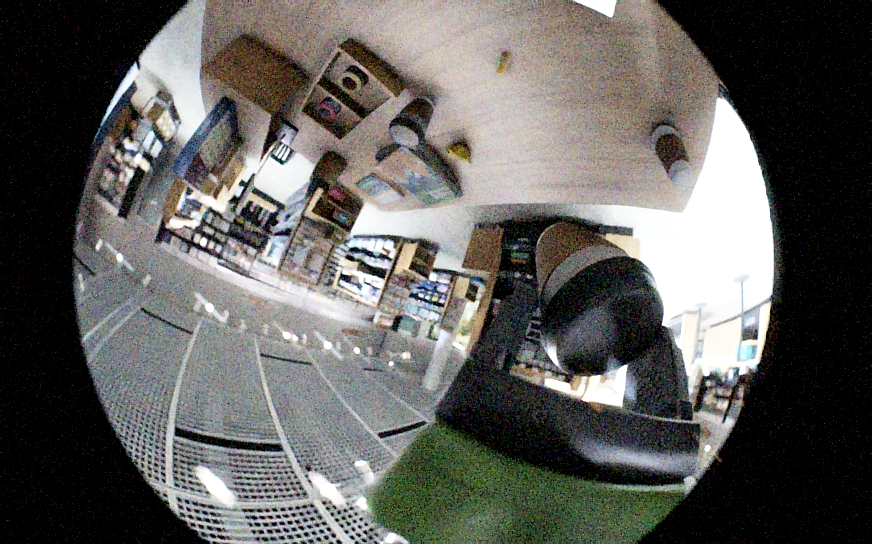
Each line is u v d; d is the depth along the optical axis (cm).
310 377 385.1
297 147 58.9
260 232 400.9
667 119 10.4
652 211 86.2
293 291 497.7
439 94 30.0
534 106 25.1
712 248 52.2
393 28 18.1
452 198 55.7
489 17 13.2
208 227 301.2
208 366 198.2
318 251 255.0
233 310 386.9
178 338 183.9
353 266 420.8
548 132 28.7
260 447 133.1
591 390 409.6
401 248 373.1
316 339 578.2
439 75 25.9
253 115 27.1
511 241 175.0
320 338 588.5
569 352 7.2
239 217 352.9
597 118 20.4
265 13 10.2
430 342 769.6
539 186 43.4
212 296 341.3
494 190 52.5
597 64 12.2
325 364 493.5
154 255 202.2
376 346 761.2
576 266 7.4
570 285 6.9
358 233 461.2
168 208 102.5
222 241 345.3
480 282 224.7
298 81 28.5
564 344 6.9
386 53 23.2
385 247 381.5
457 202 65.6
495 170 45.0
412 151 42.8
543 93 22.0
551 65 16.7
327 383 395.4
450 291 475.1
